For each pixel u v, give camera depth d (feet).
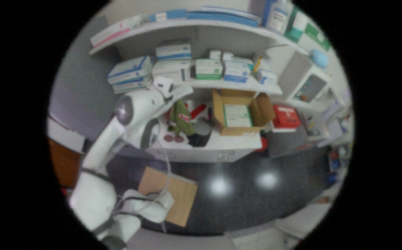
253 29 0.811
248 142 2.674
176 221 1.994
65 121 1.471
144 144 0.881
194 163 5.221
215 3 0.989
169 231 3.416
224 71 1.689
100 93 1.383
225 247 2.201
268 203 4.057
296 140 3.254
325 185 3.732
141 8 0.916
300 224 1.922
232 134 2.646
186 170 5.045
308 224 1.552
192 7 1.070
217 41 1.707
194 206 4.196
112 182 0.593
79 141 4.575
